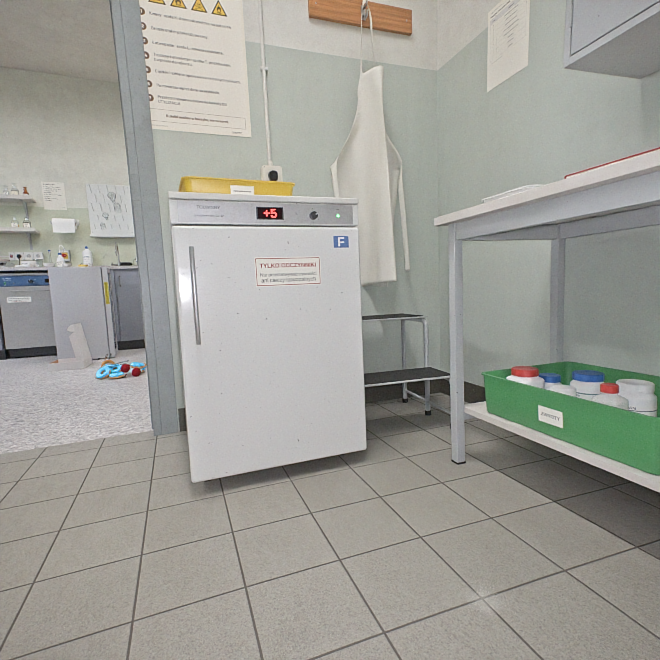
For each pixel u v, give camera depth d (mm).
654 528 978
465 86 1878
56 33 3968
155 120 1655
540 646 679
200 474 1190
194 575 875
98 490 1278
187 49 1674
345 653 677
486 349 1868
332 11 1838
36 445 1702
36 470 1455
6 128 4556
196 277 1143
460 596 785
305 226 1269
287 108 1825
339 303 1293
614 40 1007
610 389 968
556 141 1471
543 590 795
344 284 1294
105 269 3890
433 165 2093
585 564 863
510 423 1163
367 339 2046
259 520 1065
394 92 1990
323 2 1821
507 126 1669
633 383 1007
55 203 4748
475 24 1800
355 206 1292
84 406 2267
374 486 1214
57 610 805
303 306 1254
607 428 911
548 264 1533
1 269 4095
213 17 1697
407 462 1367
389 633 710
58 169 4735
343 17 1856
